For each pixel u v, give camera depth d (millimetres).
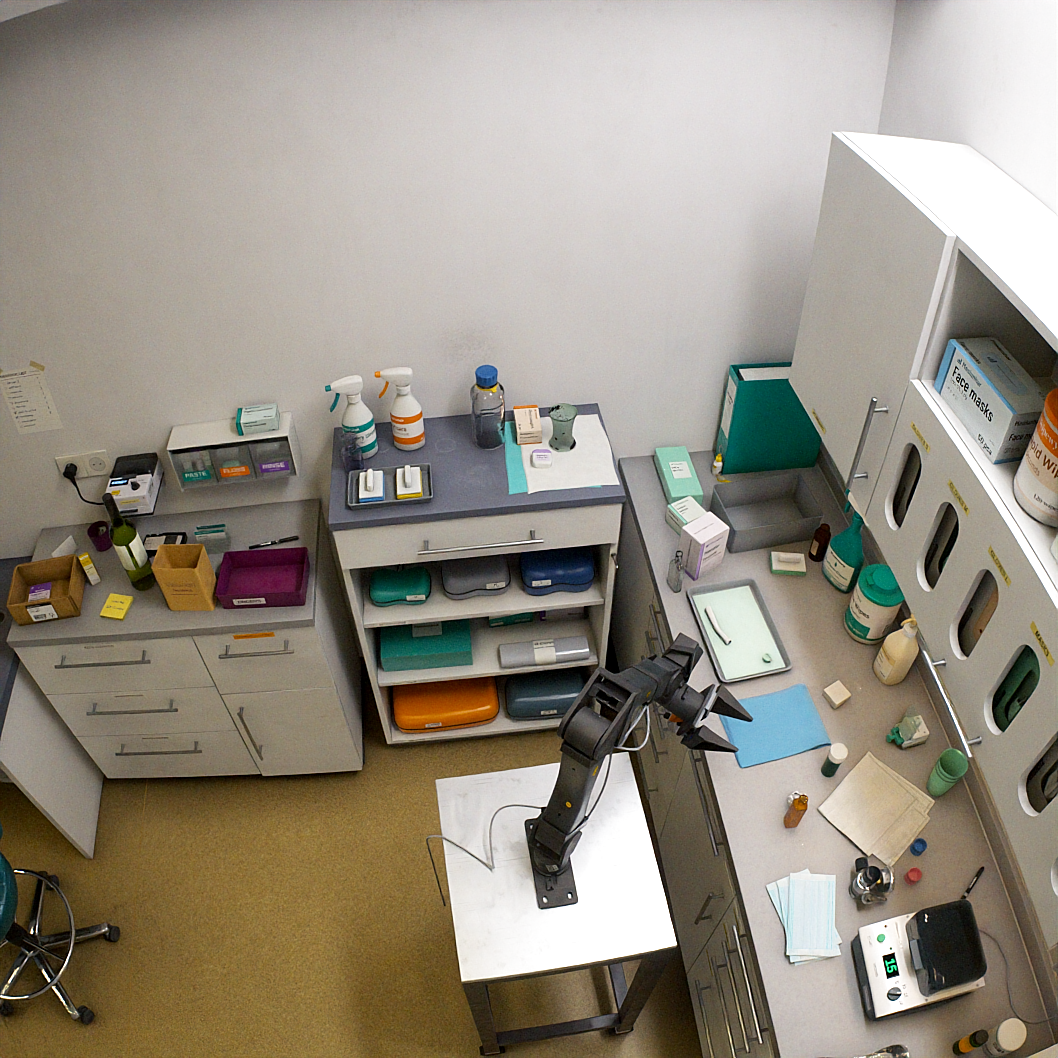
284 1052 2026
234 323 1948
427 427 2198
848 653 1911
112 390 2020
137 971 2166
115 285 1816
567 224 1883
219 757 2496
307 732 2436
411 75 1587
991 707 1114
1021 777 1012
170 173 1651
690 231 1926
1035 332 1212
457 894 1499
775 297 2080
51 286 1781
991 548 1080
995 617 1079
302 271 1880
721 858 1738
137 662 2068
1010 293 982
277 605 2088
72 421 2064
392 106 1631
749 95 1685
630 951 1410
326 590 2336
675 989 2169
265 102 1579
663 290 2036
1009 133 1267
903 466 1350
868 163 1275
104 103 1501
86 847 2393
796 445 2305
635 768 2706
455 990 2187
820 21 1558
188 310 1901
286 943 2275
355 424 2034
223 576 2116
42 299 1799
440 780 1675
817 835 1590
